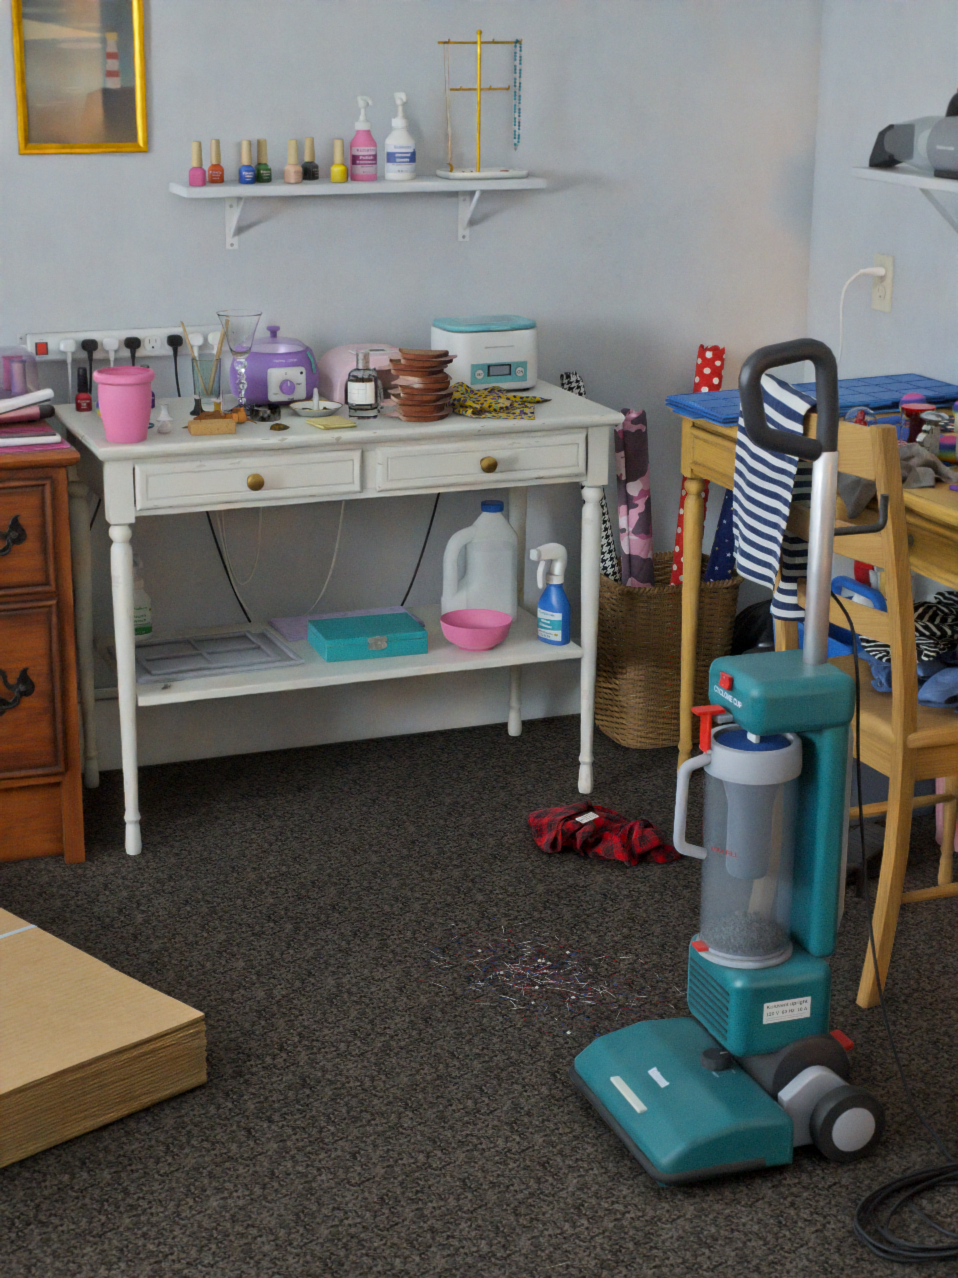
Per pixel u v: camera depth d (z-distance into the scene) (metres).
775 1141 2.885
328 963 3.529
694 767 2.862
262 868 3.907
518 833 4.079
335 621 4.195
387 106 4.245
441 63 4.262
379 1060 3.212
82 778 4.342
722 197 4.565
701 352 4.577
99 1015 3.102
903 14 4.256
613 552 4.561
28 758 3.823
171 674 3.973
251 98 4.143
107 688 4.350
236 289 4.234
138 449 3.730
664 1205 2.835
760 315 4.674
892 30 4.297
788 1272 2.690
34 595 3.758
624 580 4.427
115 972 3.242
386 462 3.921
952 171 3.840
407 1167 2.922
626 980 3.478
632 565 4.405
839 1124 2.912
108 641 4.211
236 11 4.088
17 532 3.704
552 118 4.378
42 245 4.074
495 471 4.005
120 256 4.133
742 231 4.603
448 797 4.257
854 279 4.521
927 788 4.160
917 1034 3.306
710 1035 3.111
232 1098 3.099
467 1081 3.153
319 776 4.364
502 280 4.433
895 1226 2.792
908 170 4.022
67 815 3.890
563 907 3.752
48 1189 2.861
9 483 3.675
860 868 2.999
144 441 3.768
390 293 4.352
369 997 3.412
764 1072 2.960
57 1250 2.723
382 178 4.234
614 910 3.742
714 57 4.472
